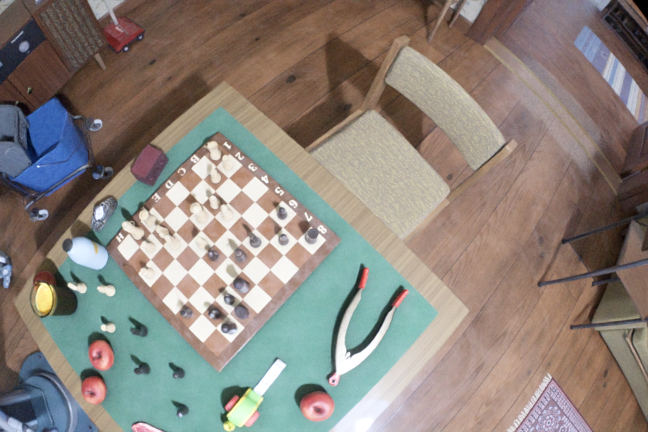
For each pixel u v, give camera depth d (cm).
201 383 71.9
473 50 188.4
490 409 148.0
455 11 182.0
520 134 178.6
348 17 183.8
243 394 72.3
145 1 177.9
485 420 146.8
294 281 76.5
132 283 74.5
